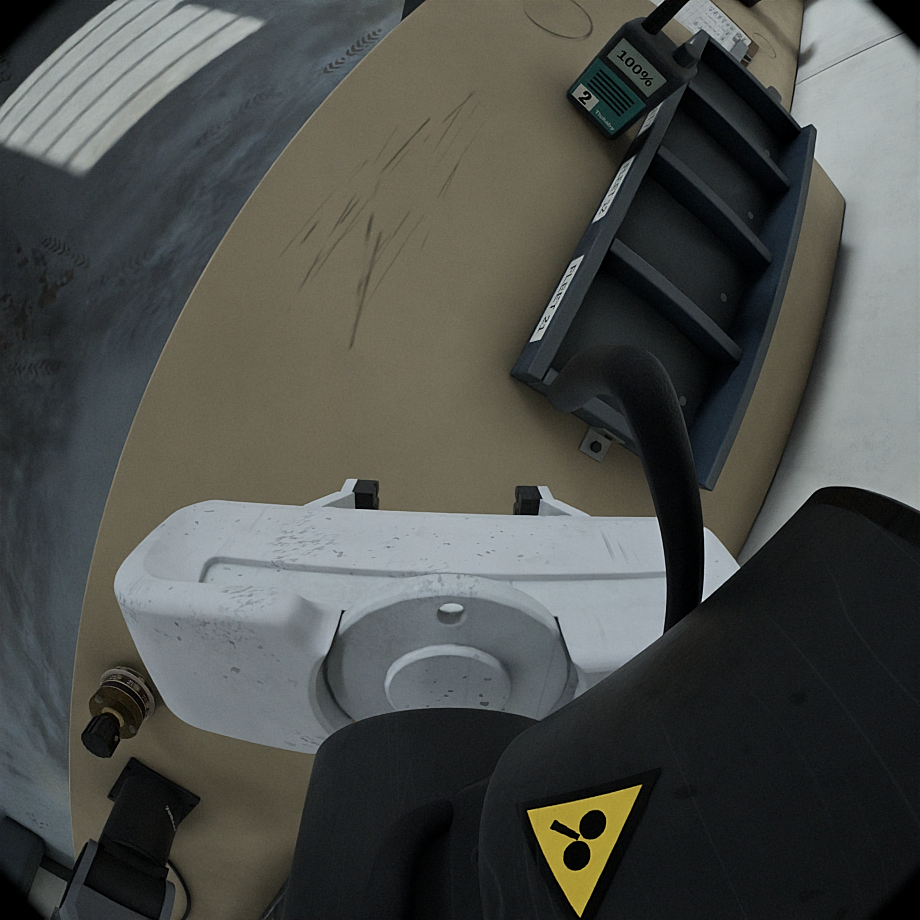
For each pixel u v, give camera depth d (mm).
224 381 260
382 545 132
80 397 951
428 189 269
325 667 100
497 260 288
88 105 766
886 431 273
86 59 705
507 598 94
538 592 118
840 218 369
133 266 935
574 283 268
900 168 281
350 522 143
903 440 254
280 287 259
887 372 285
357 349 277
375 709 106
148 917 152
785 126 307
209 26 813
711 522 366
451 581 95
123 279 934
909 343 265
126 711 229
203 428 261
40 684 996
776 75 497
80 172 820
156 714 276
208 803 297
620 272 291
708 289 326
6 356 853
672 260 314
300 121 973
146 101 829
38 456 932
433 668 97
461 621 95
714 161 311
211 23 812
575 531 145
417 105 256
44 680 1000
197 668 90
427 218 273
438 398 294
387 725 64
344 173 255
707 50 276
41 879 865
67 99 730
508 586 98
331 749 65
